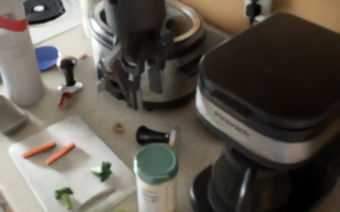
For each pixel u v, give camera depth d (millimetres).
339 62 512
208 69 530
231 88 494
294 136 451
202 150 819
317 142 471
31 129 923
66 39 1226
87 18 1165
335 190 701
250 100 473
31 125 933
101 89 945
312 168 635
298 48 546
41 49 1158
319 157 613
